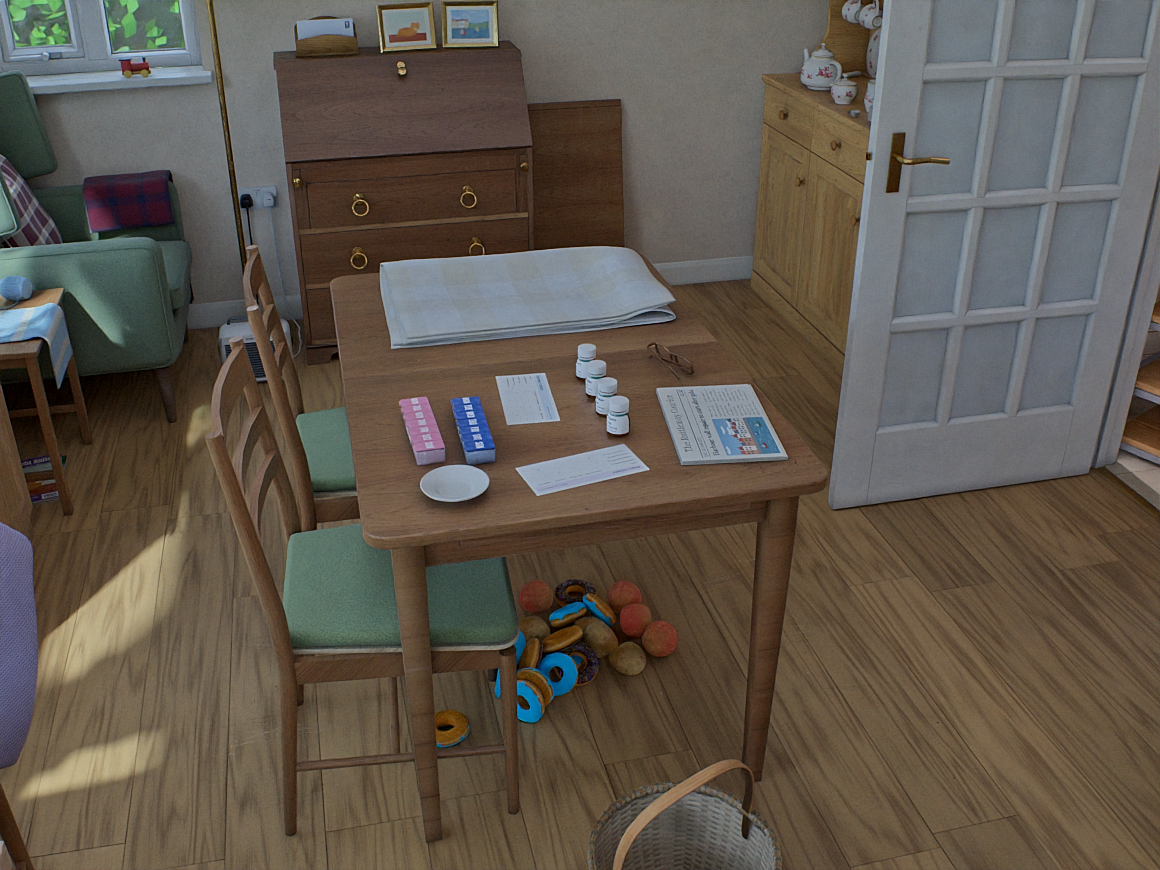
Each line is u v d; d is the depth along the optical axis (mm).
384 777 2358
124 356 3555
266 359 2314
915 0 2621
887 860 2163
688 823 2078
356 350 2429
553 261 2783
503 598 2128
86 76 3950
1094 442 3384
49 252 3379
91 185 3926
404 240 4009
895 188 2828
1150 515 3240
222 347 3890
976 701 2557
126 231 4025
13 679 1755
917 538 3142
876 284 2950
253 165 4206
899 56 2676
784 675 2642
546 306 2586
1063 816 2254
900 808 2280
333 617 2076
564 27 4242
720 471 1981
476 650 2068
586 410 2184
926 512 3259
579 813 2273
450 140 3890
